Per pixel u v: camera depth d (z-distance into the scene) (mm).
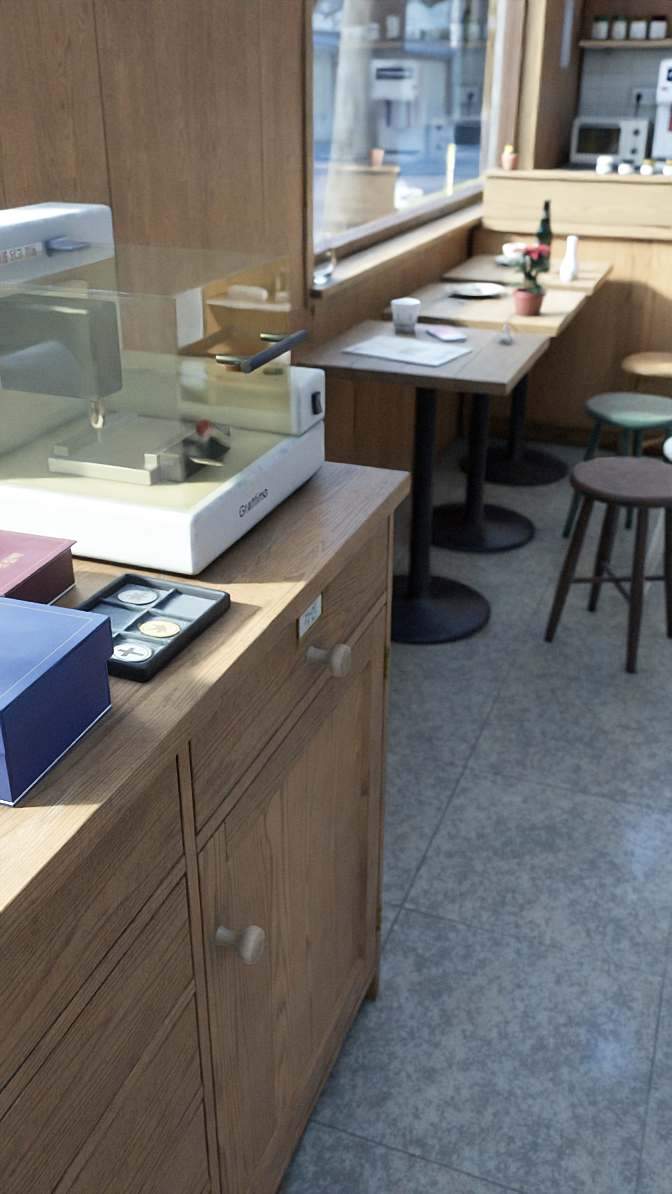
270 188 2278
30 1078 706
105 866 756
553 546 3279
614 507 2681
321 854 1289
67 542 971
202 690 834
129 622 913
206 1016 991
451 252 3751
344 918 1442
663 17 5135
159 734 779
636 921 1828
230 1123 1106
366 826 1447
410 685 2530
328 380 2802
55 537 982
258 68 2135
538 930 1808
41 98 1519
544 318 2880
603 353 3935
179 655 884
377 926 1591
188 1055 965
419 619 2784
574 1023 1631
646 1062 1567
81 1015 760
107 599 951
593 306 3878
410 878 1923
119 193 1744
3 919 616
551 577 3076
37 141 1526
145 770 756
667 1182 1397
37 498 1029
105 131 1678
